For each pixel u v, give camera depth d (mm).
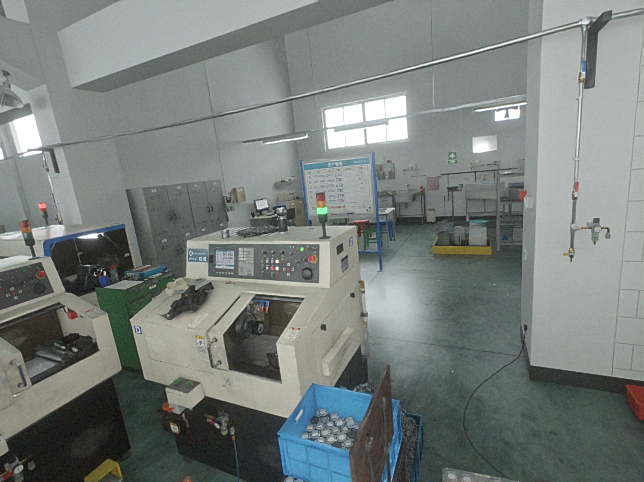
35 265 2106
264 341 1966
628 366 2315
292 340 1475
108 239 3444
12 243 3101
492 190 8590
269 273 1940
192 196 6199
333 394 1481
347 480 1176
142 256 5692
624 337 2285
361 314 2219
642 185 2057
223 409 1883
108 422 2148
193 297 1863
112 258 3783
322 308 1699
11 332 2092
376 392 1010
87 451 2033
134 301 3104
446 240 6206
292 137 7678
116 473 2105
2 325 1864
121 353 3292
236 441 1902
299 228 2260
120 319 3157
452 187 8898
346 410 1472
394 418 1271
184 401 1720
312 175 5760
